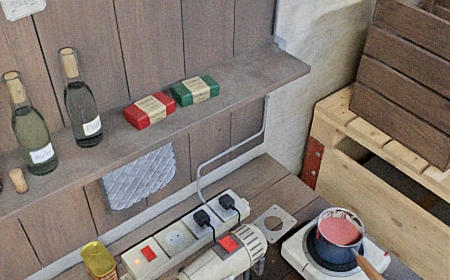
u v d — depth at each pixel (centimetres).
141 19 83.1
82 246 113.1
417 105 120.0
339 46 143.5
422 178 123.0
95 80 83.7
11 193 72.0
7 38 68.6
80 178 74.8
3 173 75.3
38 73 75.3
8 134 77.8
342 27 138.4
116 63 84.7
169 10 86.2
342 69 153.3
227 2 95.2
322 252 105.2
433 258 132.0
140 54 87.3
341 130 140.6
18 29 69.0
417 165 123.7
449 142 116.1
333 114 140.6
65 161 77.8
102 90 86.0
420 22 109.4
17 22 68.3
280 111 141.5
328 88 154.1
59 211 95.9
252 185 134.4
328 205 129.2
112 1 77.2
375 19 120.2
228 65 103.0
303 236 112.2
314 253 107.4
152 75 92.3
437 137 118.7
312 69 140.4
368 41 125.1
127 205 103.1
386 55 121.9
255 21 104.4
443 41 106.2
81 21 75.4
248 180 136.0
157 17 85.2
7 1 65.4
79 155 79.0
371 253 109.4
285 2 113.8
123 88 89.1
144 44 86.6
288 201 129.9
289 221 124.2
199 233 115.3
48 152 73.0
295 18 120.3
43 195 71.8
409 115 123.5
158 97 87.8
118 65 85.3
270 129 143.4
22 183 70.7
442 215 148.6
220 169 136.6
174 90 90.3
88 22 76.3
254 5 101.2
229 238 77.3
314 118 148.9
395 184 159.0
